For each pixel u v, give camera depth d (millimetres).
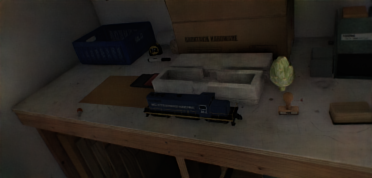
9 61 1335
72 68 1636
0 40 1293
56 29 1559
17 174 1398
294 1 1247
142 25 1653
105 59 1545
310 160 693
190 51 1301
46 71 1516
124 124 997
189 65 1151
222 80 1059
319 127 770
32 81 1446
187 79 1138
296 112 830
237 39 1159
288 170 750
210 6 1125
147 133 939
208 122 900
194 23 1208
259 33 1102
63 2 1591
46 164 1543
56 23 1557
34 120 1293
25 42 1401
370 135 706
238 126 850
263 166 785
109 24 1776
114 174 1528
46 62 1513
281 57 909
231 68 1067
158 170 1474
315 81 970
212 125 882
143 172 1349
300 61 1117
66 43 1624
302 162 713
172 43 1443
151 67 1392
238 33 1142
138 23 1658
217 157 852
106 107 1135
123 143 1052
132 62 1493
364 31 916
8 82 1336
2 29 1299
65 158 1584
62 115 1157
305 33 1303
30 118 1300
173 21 1250
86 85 1374
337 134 733
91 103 1193
